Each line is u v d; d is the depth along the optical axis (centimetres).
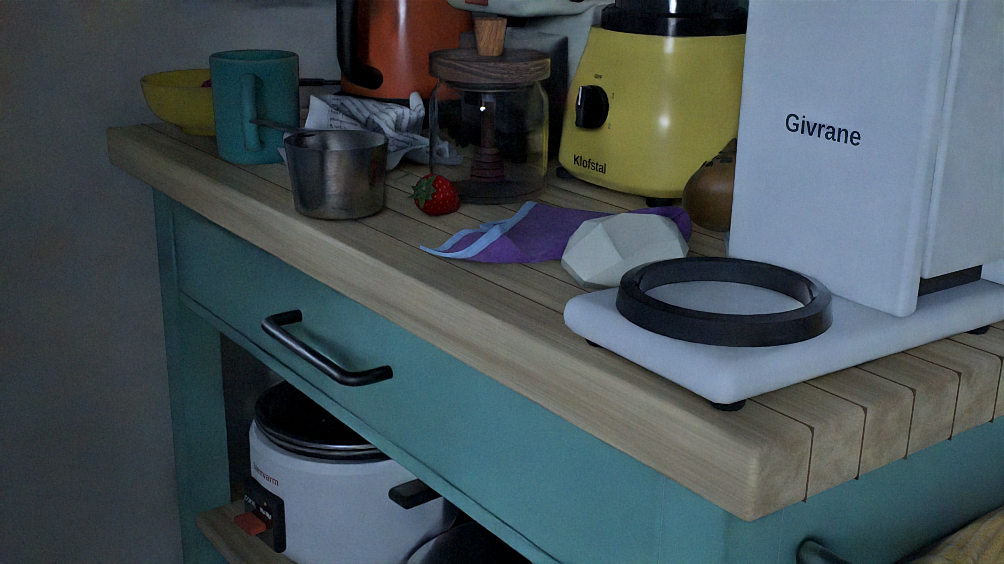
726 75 93.3
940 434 61.8
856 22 59.9
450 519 122.6
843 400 57.7
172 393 129.7
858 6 59.6
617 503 66.8
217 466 131.6
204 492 131.5
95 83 127.8
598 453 67.4
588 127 95.4
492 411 76.0
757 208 68.0
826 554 63.0
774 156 66.2
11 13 120.8
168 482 146.3
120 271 135.2
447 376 80.0
